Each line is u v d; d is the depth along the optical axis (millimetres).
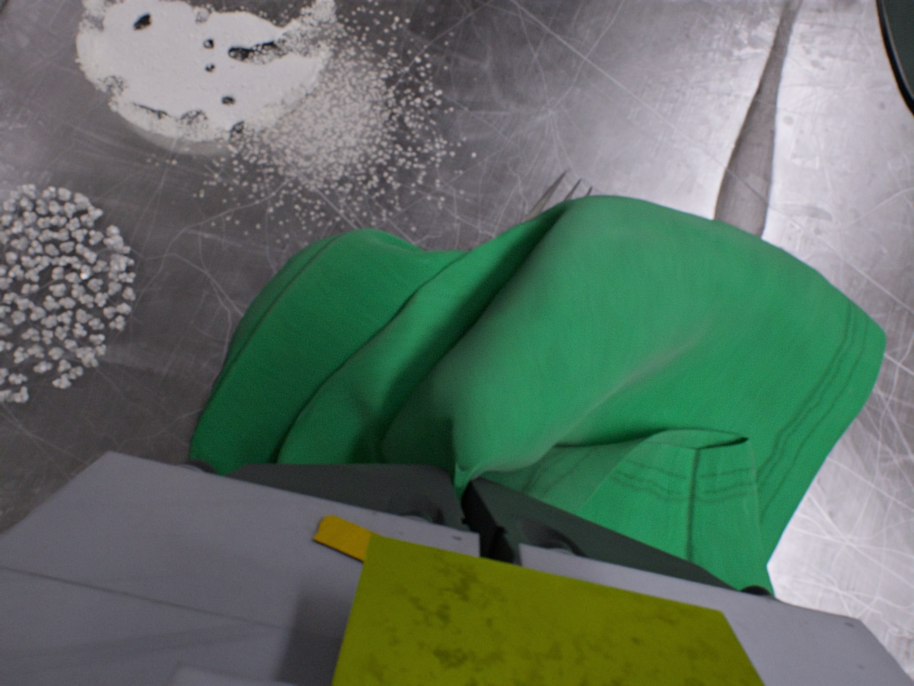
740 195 236
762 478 212
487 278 202
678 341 181
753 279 196
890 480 217
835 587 209
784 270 204
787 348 209
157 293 218
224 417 196
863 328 213
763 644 63
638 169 236
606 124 239
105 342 214
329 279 197
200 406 211
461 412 132
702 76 245
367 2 245
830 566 210
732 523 205
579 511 199
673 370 202
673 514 205
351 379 188
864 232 235
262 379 199
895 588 210
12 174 224
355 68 239
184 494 63
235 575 54
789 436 214
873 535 213
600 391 152
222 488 65
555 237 176
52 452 206
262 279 221
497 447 126
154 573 51
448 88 239
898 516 214
